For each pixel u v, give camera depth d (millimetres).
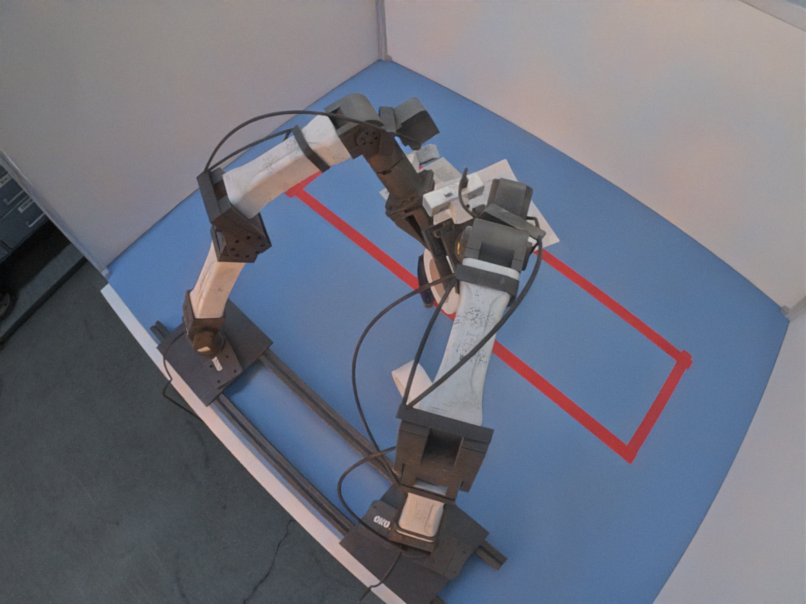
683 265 1129
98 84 850
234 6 989
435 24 1272
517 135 1339
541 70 1149
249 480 1687
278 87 1273
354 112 652
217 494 1660
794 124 751
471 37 1223
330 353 1041
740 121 844
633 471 903
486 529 865
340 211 1219
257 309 1093
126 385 1860
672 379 991
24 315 1989
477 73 1311
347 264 1144
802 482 597
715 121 893
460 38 1252
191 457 1724
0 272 2062
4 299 1913
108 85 871
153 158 1091
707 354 1015
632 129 1082
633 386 988
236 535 1591
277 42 1164
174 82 1003
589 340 1042
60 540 1544
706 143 950
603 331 1051
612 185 1251
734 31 720
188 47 971
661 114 989
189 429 1776
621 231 1178
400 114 699
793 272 972
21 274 2051
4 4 621
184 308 898
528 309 1081
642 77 956
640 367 1008
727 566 637
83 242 1052
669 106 958
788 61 682
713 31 752
